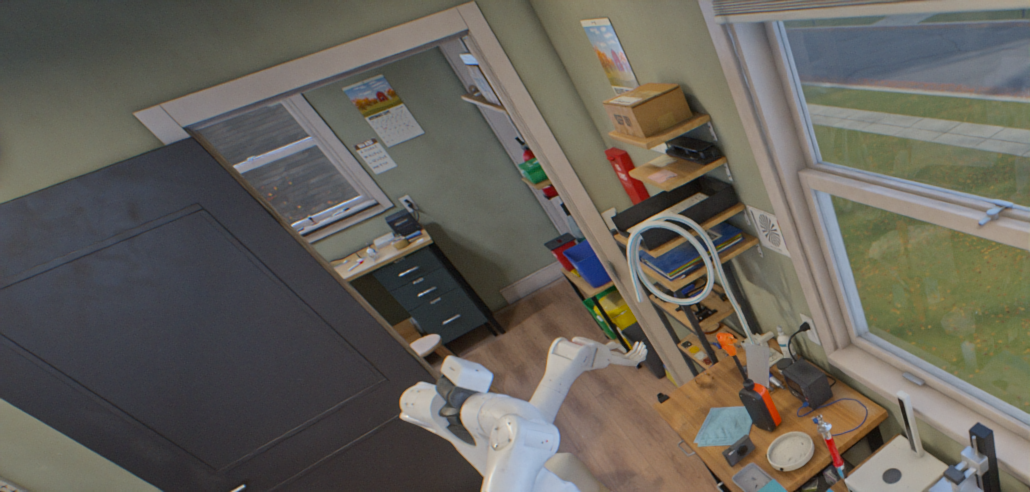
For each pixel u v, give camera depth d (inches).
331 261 172.97
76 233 68.66
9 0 61.52
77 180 67.25
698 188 78.20
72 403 73.56
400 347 94.27
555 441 51.24
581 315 191.39
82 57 65.76
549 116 95.78
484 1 84.89
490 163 191.13
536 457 49.36
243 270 79.02
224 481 86.27
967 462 54.66
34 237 66.82
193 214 74.11
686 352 107.47
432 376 99.38
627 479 127.64
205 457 83.85
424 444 102.17
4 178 65.89
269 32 73.50
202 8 69.50
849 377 80.03
